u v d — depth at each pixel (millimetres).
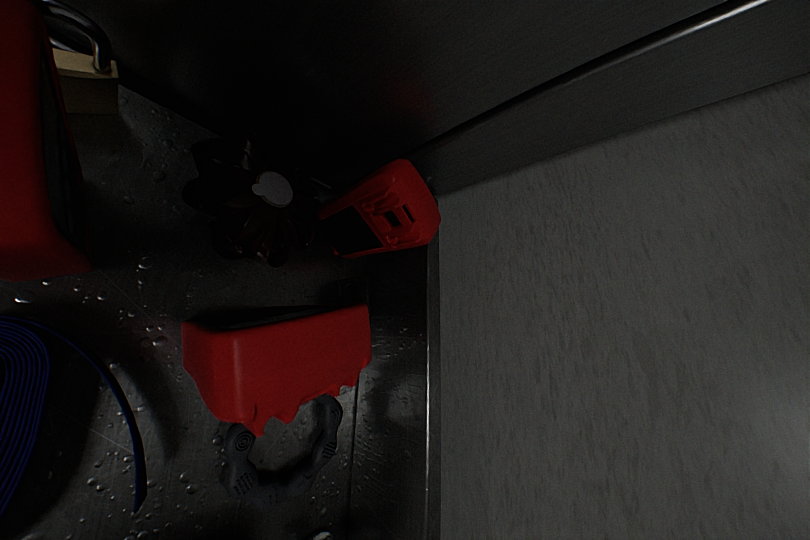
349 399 251
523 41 132
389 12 122
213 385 79
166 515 124
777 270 137
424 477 186
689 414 148
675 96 150
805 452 108
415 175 196
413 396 215
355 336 117
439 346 235
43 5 76
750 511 114
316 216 240
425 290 242
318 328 101
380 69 153
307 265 244
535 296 241
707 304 159
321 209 234
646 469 152
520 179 289
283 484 172
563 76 155
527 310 242
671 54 124
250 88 166
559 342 216
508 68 149
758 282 143
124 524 109
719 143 176
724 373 142
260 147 188
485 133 198
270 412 85
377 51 142
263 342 84
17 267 70
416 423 205
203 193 160
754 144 160
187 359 132
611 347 190
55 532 90
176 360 149
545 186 267
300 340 94
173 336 151
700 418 143
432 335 229
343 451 232
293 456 194
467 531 210
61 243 60
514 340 241
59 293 112
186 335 134
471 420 243
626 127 181
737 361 140
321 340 101
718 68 126
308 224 211
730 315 149
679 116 200
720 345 148
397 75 157
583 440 182
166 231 158
